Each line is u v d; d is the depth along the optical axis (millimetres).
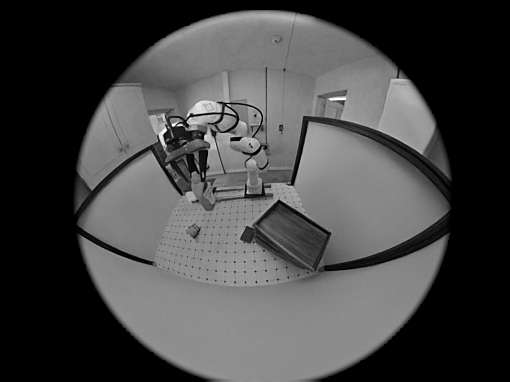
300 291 193
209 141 1695
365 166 183
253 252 475
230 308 118
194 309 79
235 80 799
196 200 705
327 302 88
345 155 258
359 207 225
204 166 254
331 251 361
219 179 2242
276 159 2242
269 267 416
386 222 119
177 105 842
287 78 797
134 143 294
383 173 124
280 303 140
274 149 2028
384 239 117
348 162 252
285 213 410
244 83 871
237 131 344
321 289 158
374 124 345
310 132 448
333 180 355
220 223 601
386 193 122
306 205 648
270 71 698
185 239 493
